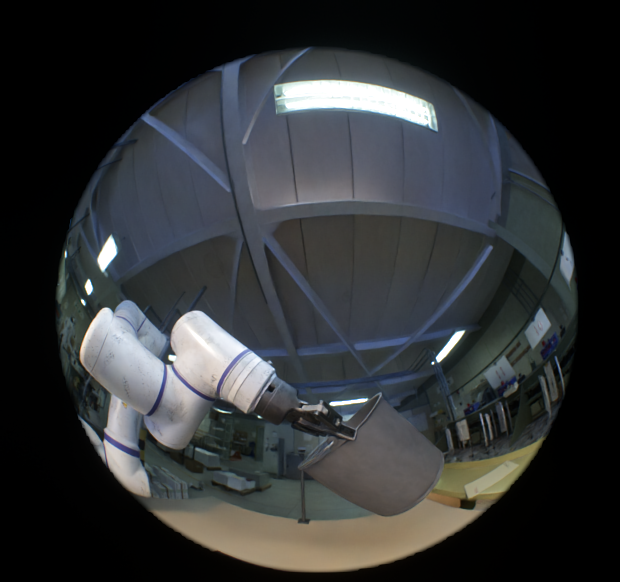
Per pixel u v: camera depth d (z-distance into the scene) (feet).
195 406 0.559
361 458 0.660
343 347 9.438
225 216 4.346
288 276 6.226
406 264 5.877
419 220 4.545
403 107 1.264
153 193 2.804
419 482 0.465
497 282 6.189
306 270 6.080
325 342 9.348
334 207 3.943
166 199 3.245
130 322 0.532
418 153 2.785
